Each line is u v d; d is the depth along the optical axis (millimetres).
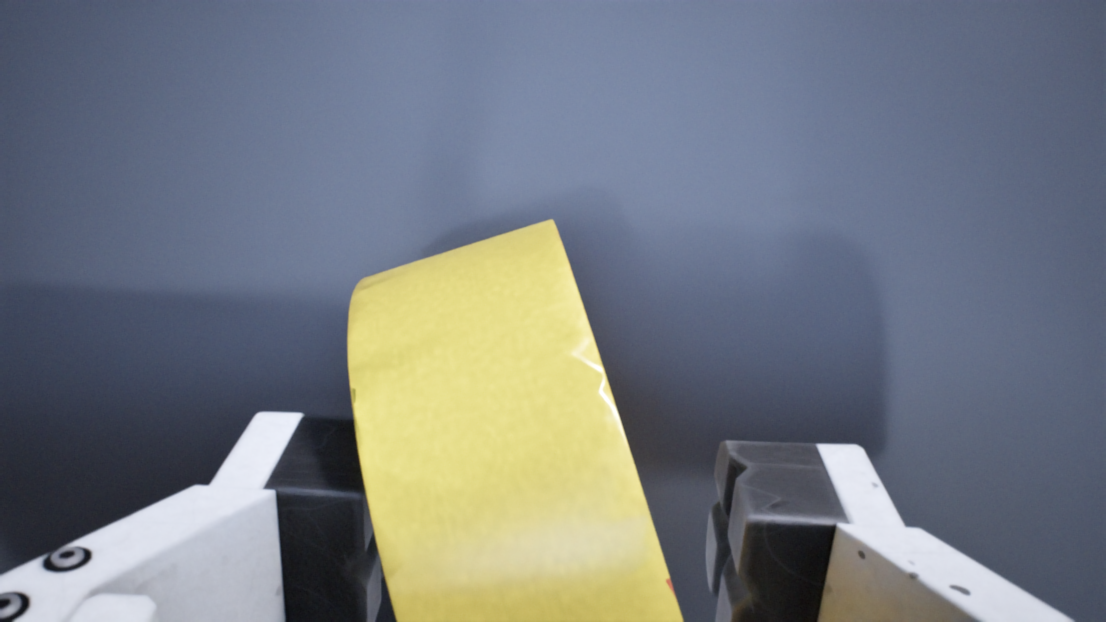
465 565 81
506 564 81
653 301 147
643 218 145
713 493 152
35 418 149
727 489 99
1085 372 149
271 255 146
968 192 145
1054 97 144
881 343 148
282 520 90
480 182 145
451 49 142
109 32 141
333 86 142
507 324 90
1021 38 142
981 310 148
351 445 97
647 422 150
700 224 146
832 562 88
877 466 151
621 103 143
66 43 141
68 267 146
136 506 151
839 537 87
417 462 84
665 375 149
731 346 148
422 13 141
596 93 143
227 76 142
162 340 147
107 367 148
